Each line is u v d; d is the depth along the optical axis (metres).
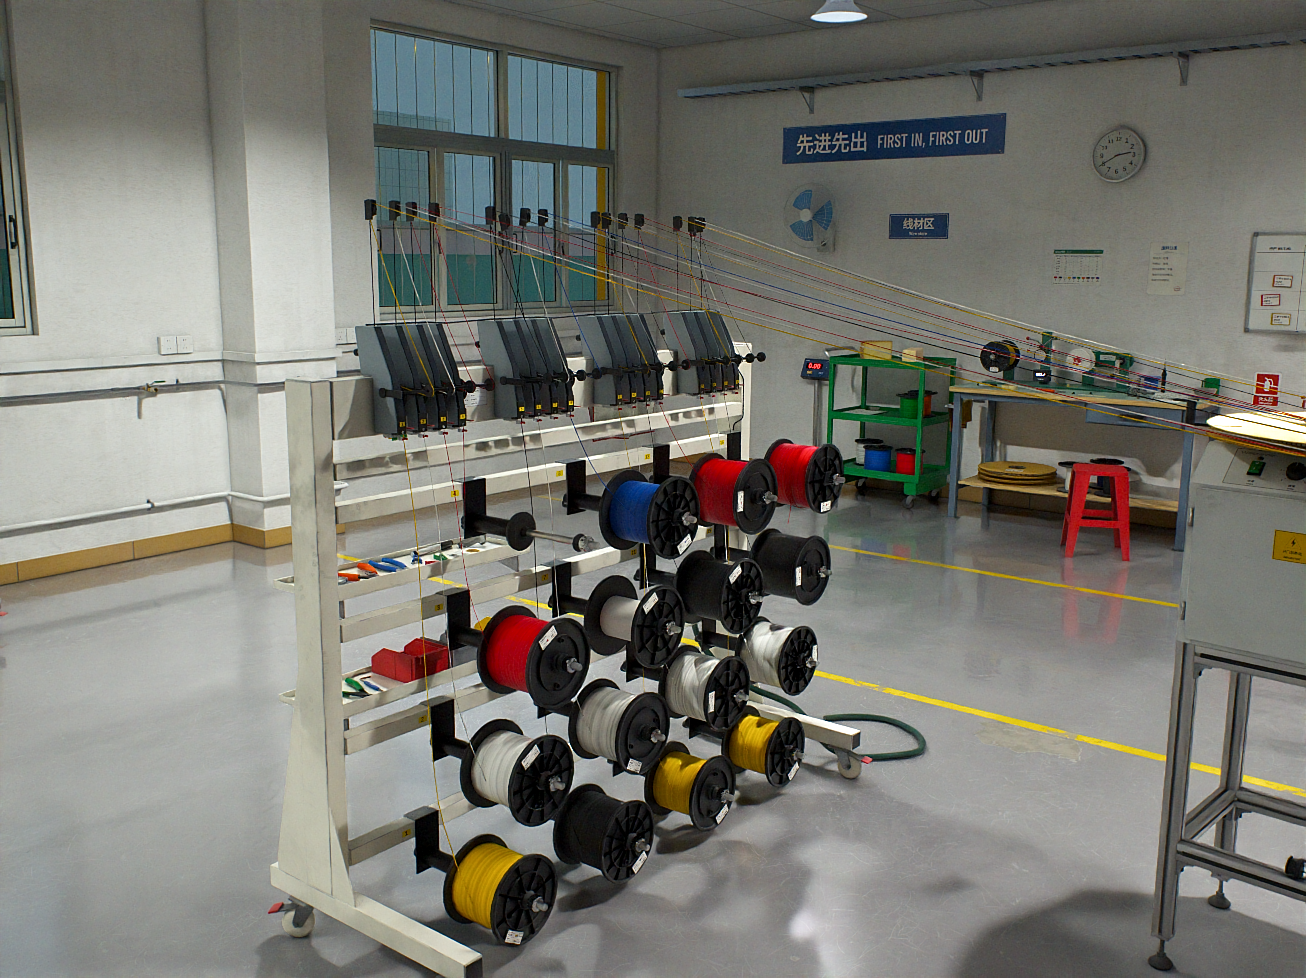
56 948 2.765
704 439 3.591
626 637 2.999
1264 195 6.681
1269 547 2.438
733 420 3.755
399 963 2.715
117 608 5.404
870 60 7.994
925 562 6.355
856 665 4.733
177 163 6.194
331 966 2.702
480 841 2.788
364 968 2.695
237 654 4.797
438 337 2.714
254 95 6.154
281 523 6.580
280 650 4.850
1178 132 6.905
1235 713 2.907
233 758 3.809
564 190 8.500
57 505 5.923
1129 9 6.976
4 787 3.591
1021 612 5.469
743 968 2.708
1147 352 7.171
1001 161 7.550
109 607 5.418
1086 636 5.129
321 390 2.519
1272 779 3.728
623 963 2.723
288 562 6.236
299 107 6.364
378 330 2.587
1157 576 6.119
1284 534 2.416
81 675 4.545
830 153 8.259
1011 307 7.637
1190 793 3.623
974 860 3.205
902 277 8.064
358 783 3.636
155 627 5.134
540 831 3.343
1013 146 7.492
